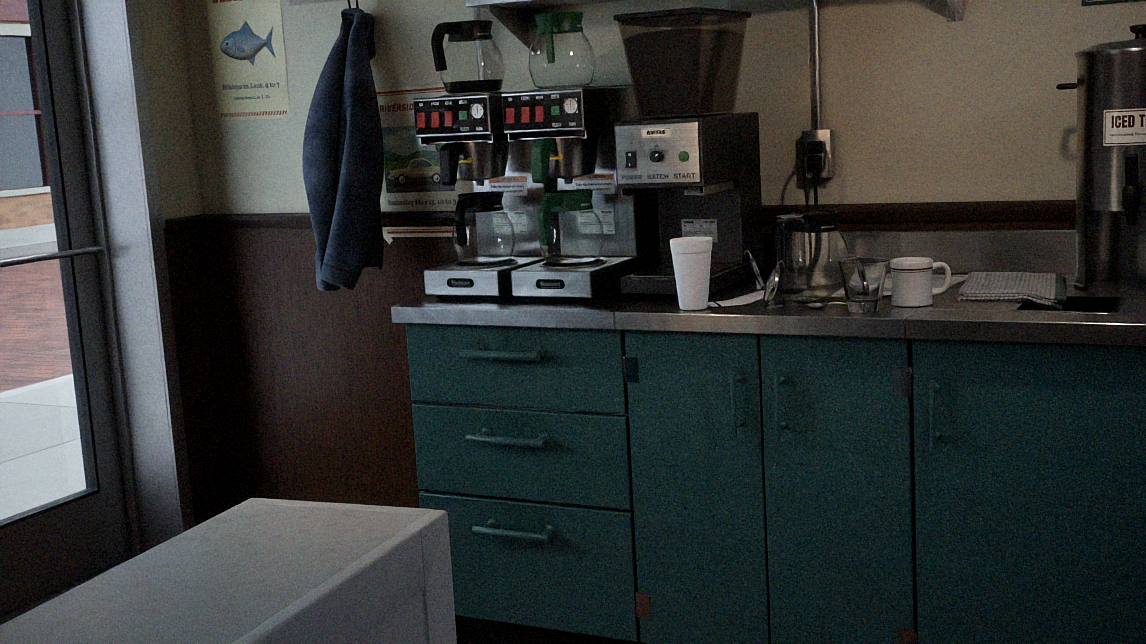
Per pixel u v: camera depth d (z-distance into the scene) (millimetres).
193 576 1762
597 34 3455
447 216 3739
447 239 3772
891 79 3132
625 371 2882
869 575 2708
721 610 2875
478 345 3040
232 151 4073
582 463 2972
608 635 3017
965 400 2558
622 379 2890
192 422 4146
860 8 3138
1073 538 2511
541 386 2986
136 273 4008
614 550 2972
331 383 4050
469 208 3147
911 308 2656
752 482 2791
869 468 2669
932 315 2563
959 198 3107
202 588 1714
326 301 4006
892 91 3136
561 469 2999
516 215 3305
